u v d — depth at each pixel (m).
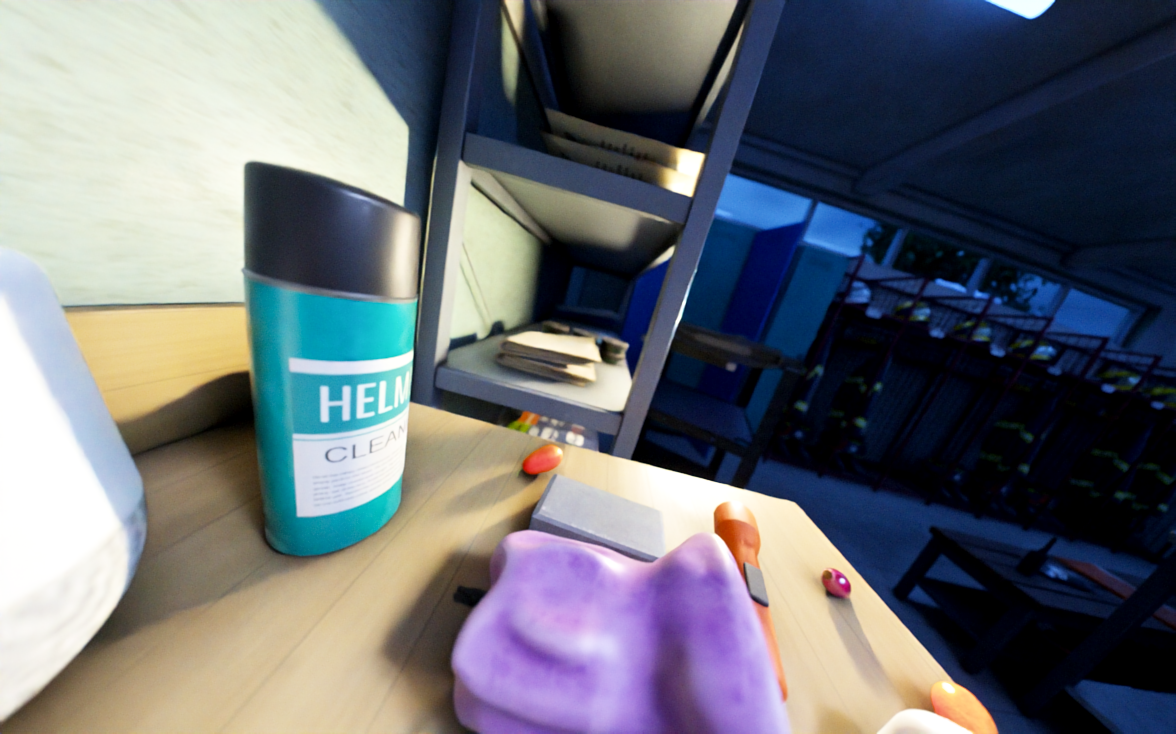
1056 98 1.204
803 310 2.140
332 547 0.147
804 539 0.267
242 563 0.132
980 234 2.392
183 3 0.149
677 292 0.386
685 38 0.476
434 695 0.110
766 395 2.333
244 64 0.180
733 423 1.263
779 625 0.176
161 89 0.151
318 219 0.102
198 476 0.166
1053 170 1.701
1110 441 2.475
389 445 0.155
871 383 2.229
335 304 0.113
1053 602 0.931
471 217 0.508
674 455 1.770
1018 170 1.792
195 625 0.108
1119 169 1.536
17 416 0.066
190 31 0.154
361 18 0.241
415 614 0.133
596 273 2.642
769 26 0.305
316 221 0.102
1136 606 0.788
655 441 2.303
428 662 0.118
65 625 0.077
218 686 0.096
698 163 0.403
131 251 0.157
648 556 0.175
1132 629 0.791
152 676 0.093
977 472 2.706
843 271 2.052
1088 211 1.918
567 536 0.181
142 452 0.170
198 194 0.178
